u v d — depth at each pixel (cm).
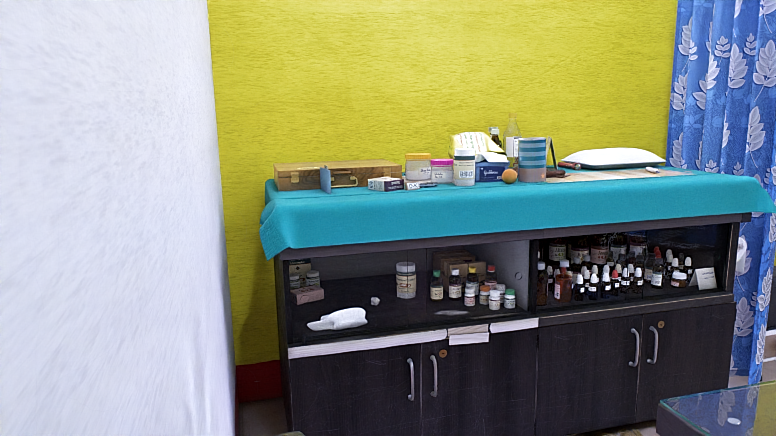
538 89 248.9
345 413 179.9
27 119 24.3
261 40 216.0
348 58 225.5
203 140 136.0
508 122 248.1
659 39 259.6
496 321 188.9
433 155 242.1
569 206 184.0
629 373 205.9
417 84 234.6
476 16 235.7
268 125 222.4
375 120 232.9
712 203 198.5
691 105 252.1
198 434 81.0
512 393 194.6
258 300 234.4
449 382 187.4
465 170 193.9
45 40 27.3
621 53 255.9
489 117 245.4
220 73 214.4
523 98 247.8
